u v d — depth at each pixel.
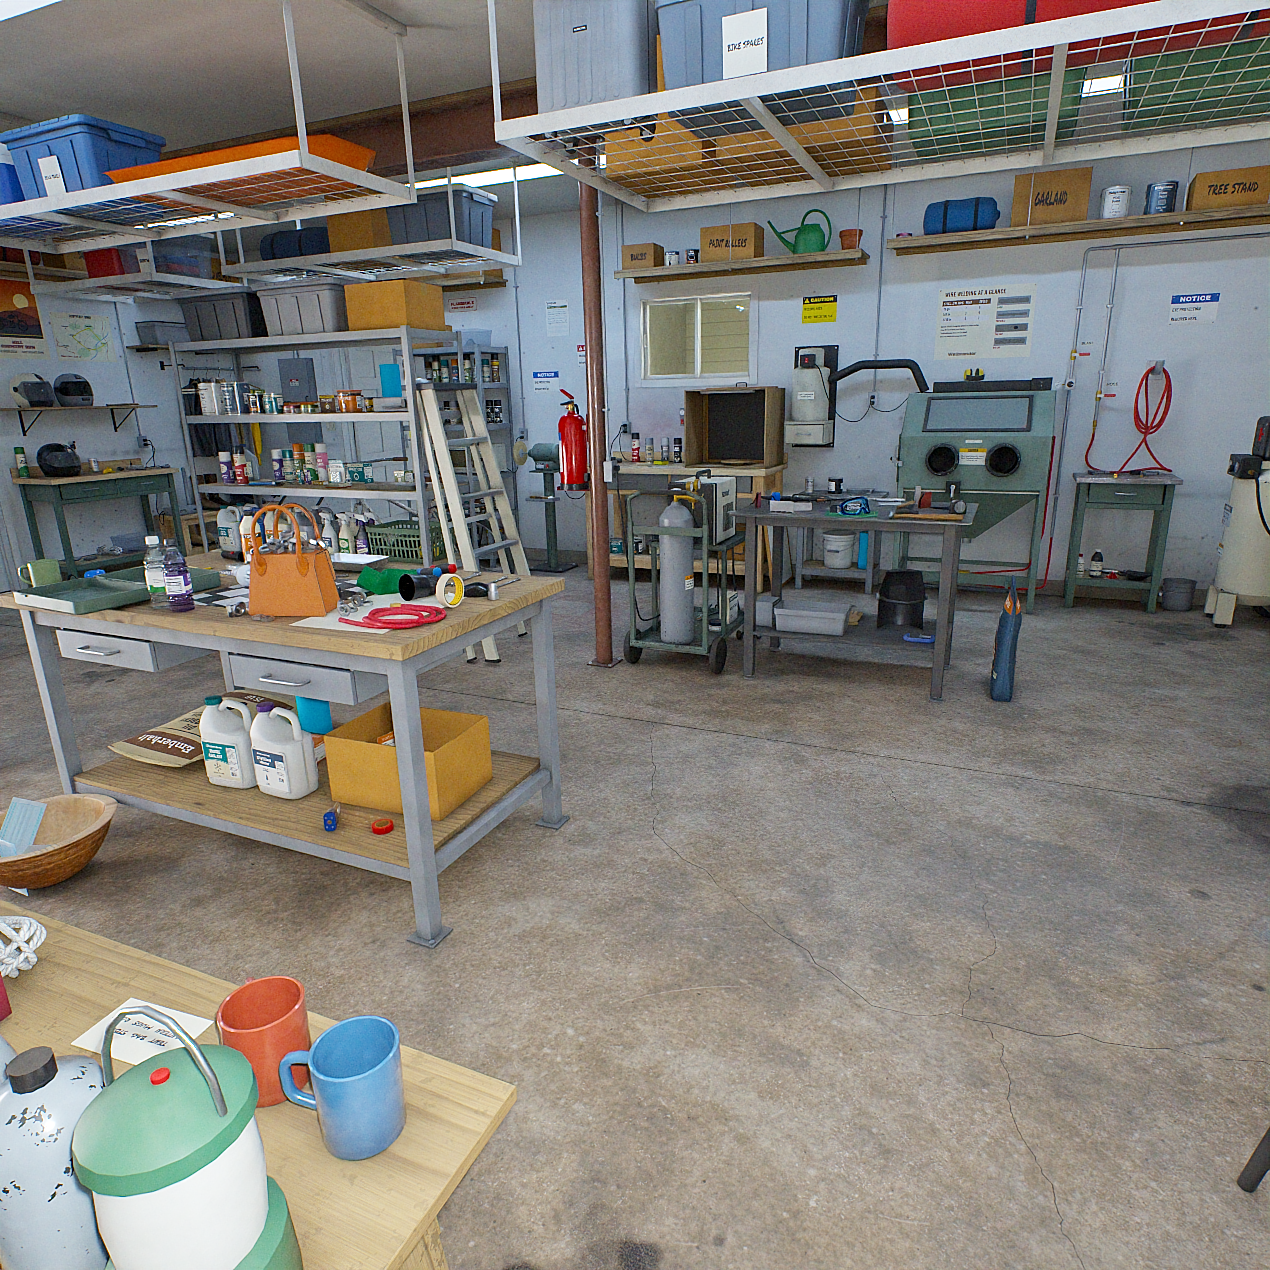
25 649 5.047
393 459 5.868
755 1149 1.595
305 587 2.207
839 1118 1.659
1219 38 2.031
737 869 2.537
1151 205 4.820
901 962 2.108
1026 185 4.979
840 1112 1.673
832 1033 1.879
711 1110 1.684
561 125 2.474
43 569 2.567
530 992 2.031
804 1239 1.423
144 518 7.558
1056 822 2.770
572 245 6.570
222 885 2.514
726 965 2.111
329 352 7.820
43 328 6.625
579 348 6.777
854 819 2.818
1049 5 2.042
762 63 2.326
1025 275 5.368
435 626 2.103
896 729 3.560
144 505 7.490
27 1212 0.604
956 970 2.074
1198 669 4.225
